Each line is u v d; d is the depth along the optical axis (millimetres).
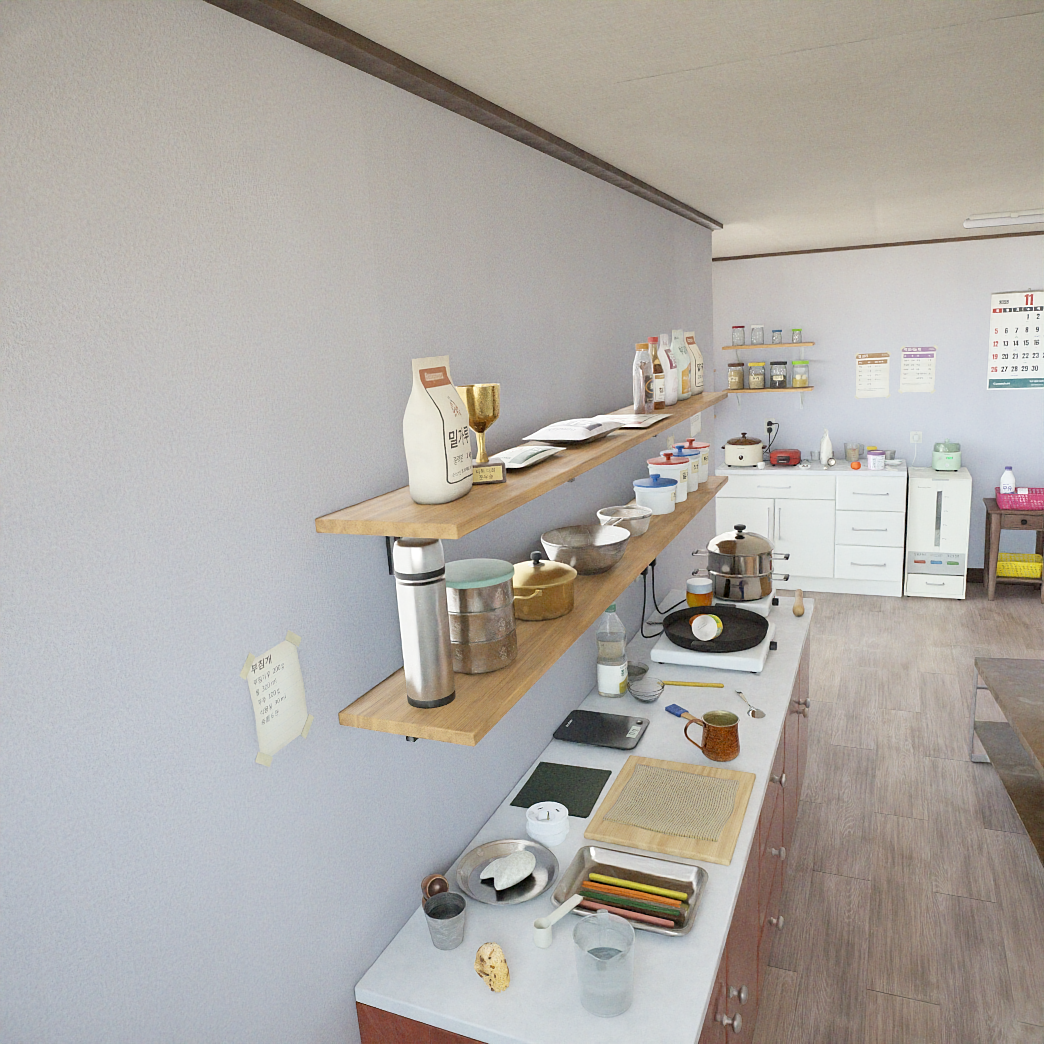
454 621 1374
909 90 1656
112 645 901
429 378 1256
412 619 1248
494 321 1750
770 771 1949
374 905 1399
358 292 1299
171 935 988
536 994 1304
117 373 895
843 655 4524
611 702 2326
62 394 834
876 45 1363
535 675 1394
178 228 964
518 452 1557
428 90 1408
